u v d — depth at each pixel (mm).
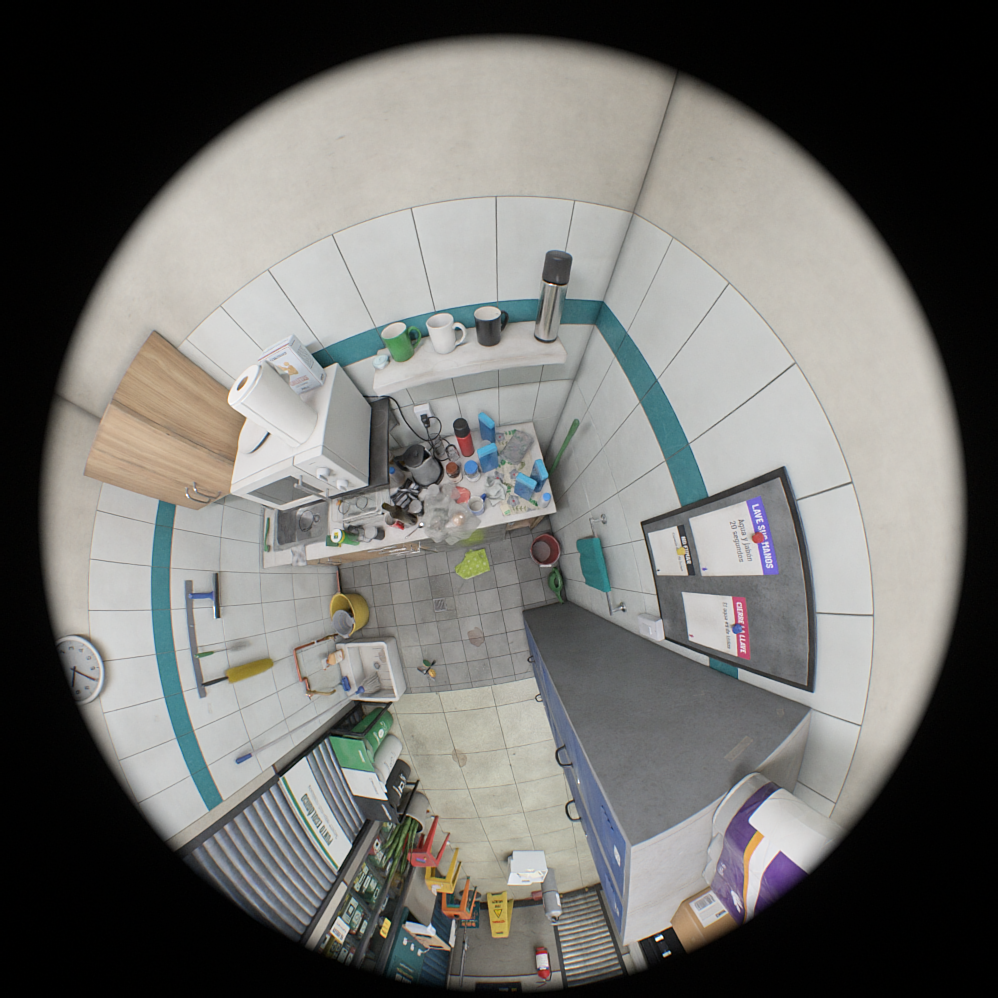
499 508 1151
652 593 688
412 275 417
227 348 338
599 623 1074
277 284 282
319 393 529
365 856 591
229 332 304
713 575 411
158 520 408
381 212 243
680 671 457
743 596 325
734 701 265
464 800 1384
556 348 604
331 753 1021
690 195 143
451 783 1440
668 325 381
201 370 326
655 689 433
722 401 321
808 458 178
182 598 478
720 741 202
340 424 580
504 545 1985
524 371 877
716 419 349
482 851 1157
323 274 323
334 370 549
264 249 190
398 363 593
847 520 123
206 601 612
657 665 534
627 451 716
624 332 541
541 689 1173
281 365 410
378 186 186
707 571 430
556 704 628
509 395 1015
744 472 311
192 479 438
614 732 345
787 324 141
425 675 1721
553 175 216
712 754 188
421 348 606
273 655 947
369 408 786
